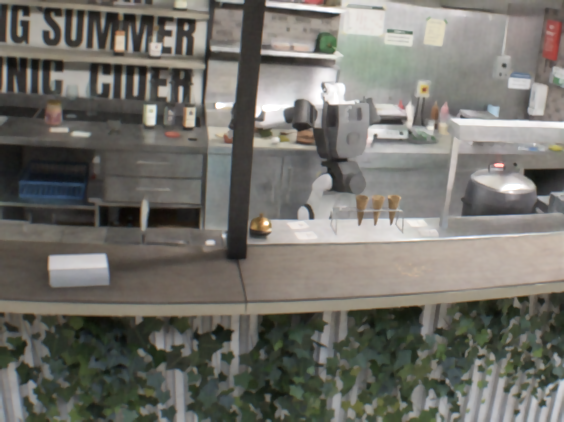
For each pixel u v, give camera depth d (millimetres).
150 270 1788
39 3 3556
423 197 4292
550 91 5024
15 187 3520
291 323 2052
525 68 5195
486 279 2080
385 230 2370
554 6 4403
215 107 4253
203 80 4257
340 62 4605
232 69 4277
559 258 2318
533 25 5151
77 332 1689
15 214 3655
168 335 1917
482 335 2242
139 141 3559
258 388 1953
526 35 5143
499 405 2487
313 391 2040
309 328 1997
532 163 4568
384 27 4682
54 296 1534
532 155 4541
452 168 2427
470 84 5032
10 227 2203
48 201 3437
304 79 4488
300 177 3923
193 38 4187
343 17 4553
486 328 2259
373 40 4668
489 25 5001
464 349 2232
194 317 1833
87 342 1698
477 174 2875
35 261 1683
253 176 3809
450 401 2227
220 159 3714
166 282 1740
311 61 4527
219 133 3895
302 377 1995
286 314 1959
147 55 4068
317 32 4506
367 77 4702
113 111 4050
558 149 4694
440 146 4423
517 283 2077
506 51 5100
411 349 2161
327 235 2250
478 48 5001
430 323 2281
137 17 4022
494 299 2258
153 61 3898
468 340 2231
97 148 3424
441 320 2272
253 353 1938
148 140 3605
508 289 2059
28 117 3612
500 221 2616
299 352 1981
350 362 2054
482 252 2293
